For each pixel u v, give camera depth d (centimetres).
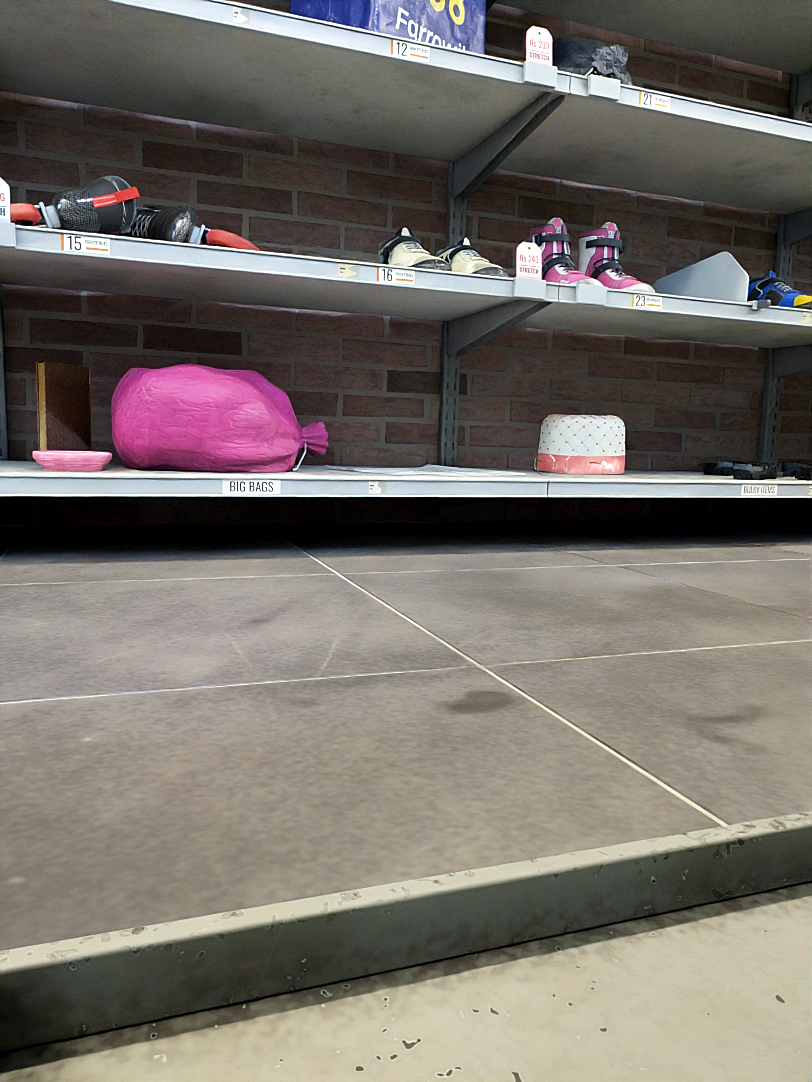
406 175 183.3
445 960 31.8
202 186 168.7
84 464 129.8
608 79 141.4
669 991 30.4
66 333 163.5
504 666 75.2
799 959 32.6
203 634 83.6
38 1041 26.7
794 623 97.2
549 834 43.4
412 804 46.5
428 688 67.9
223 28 125.7
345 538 163.6
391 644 81.9
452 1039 27.7
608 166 183.5
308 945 29.6
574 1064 26.7
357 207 180.2
